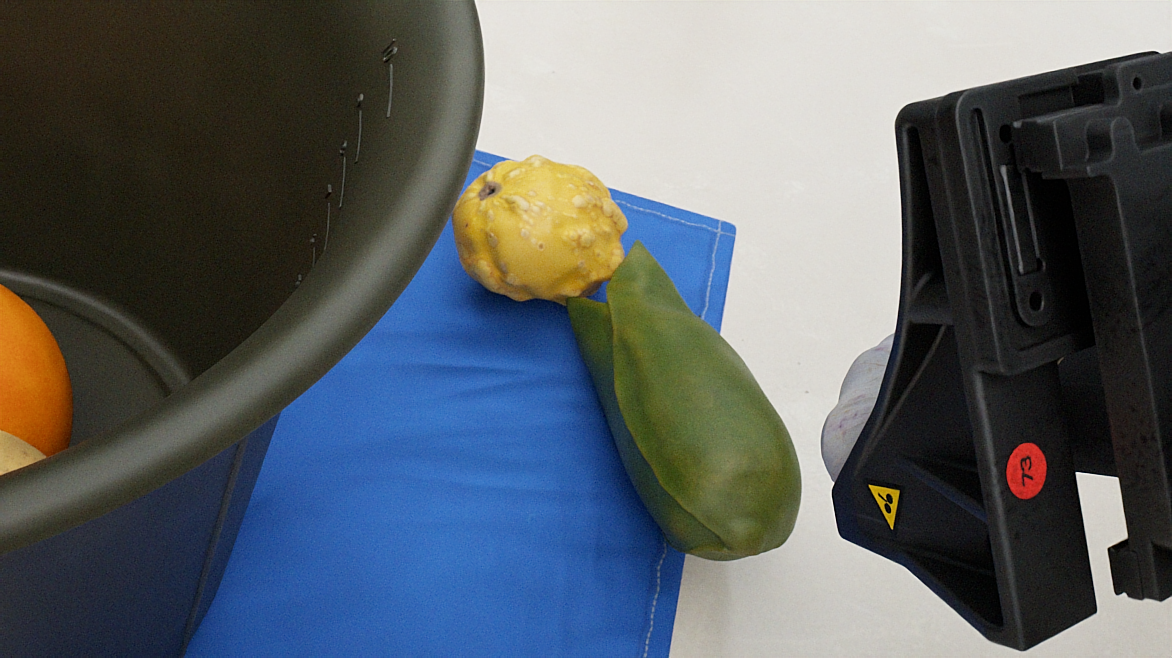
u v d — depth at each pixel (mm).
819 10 820
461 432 544
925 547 287
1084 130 236
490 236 563
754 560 528
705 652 494
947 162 241
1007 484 242
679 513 472
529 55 732
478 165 660
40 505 236
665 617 500
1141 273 231
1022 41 842
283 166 447
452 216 586
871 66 789
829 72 776
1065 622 245
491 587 495
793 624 510
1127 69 244
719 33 782
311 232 419
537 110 700
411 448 533
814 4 824
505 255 559
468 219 570
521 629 485
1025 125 238
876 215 694
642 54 753
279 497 505
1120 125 233
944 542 281
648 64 748
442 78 346
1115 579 240
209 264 503
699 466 472
